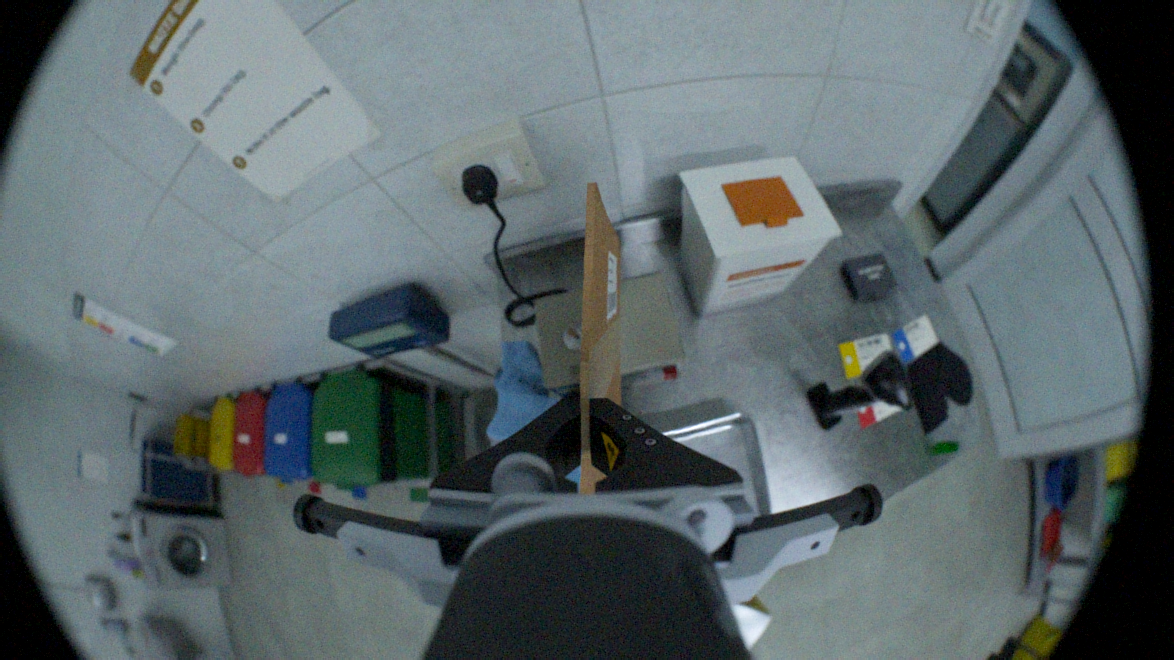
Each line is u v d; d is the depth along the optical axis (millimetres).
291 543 1360
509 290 584
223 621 1189
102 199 157
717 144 381
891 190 419
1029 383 469
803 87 282
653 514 53
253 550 1399
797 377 415
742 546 61
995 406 675
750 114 331
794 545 59
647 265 537
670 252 535
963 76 166
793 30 214
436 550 66
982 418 731
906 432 330
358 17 179
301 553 1322
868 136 336
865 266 421
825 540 58
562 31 237
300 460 877
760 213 308
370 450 827
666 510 57
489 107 307
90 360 516
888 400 228
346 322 558
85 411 687
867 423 357
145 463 1145
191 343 636
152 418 1365
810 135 354
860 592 713
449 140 338
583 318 141
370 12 178
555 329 409
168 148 186
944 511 683
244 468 943
